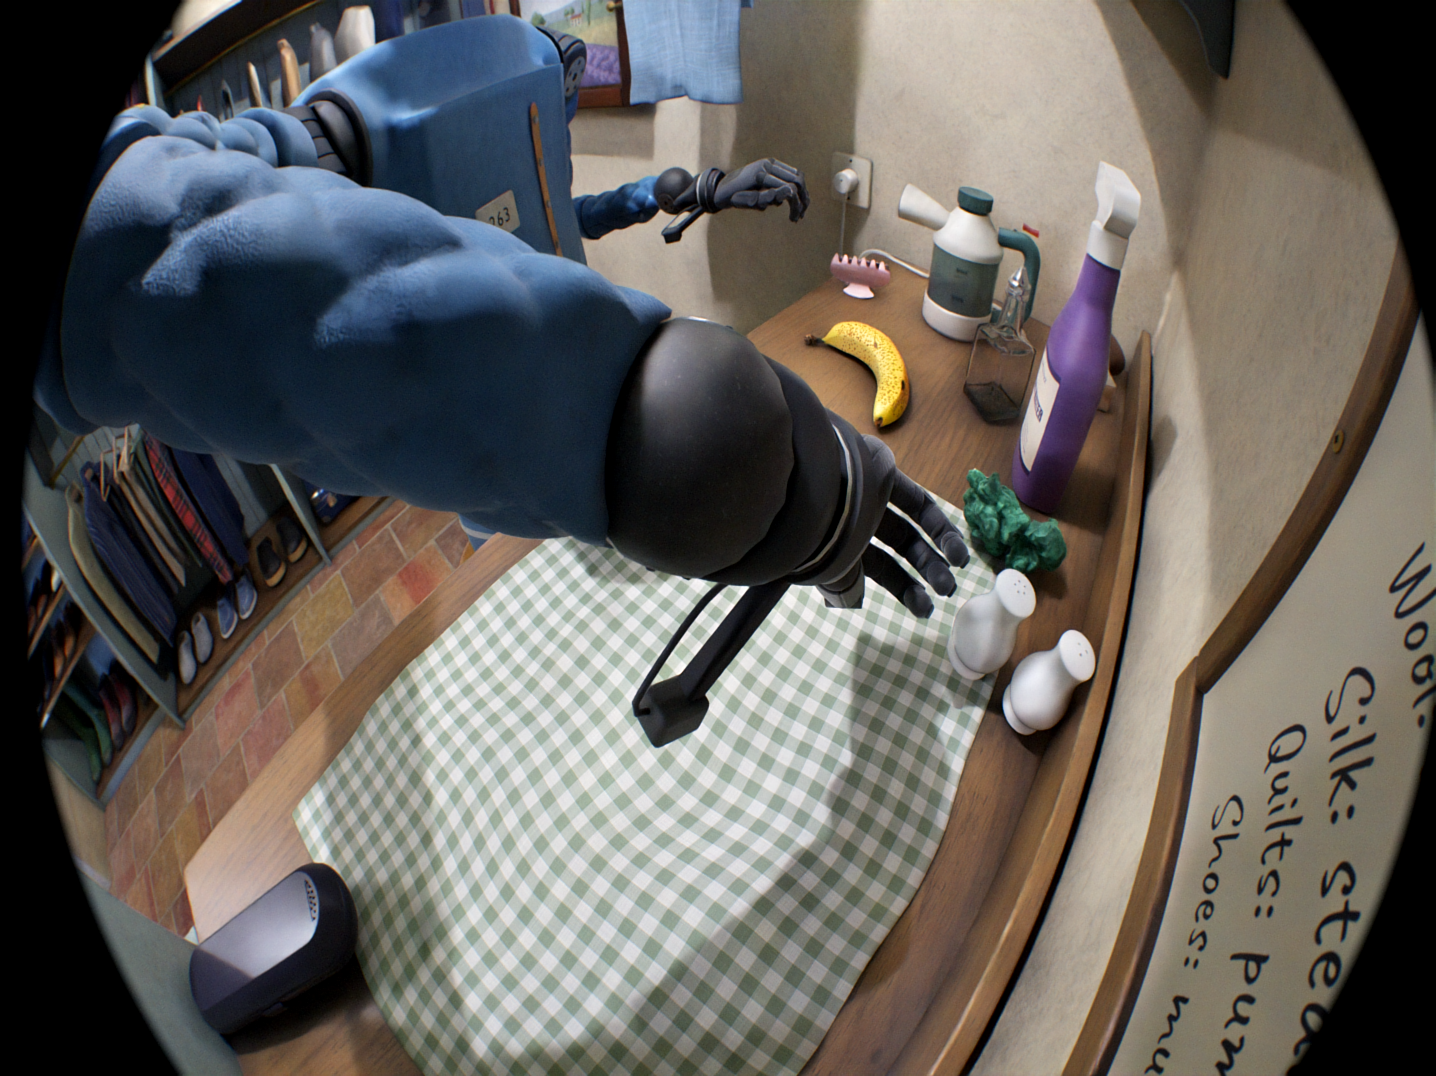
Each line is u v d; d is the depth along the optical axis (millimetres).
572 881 294
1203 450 281
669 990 255
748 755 346
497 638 407
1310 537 97
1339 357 97
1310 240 121
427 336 94
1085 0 400
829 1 657
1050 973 182
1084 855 227
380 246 87
